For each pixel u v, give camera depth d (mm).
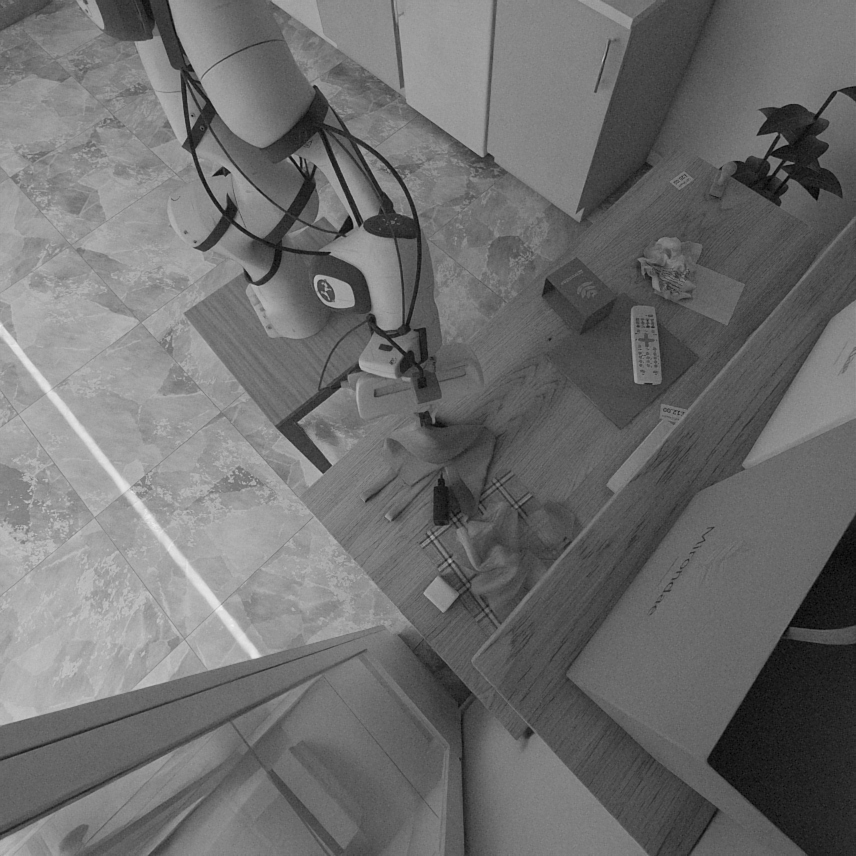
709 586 279
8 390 2076
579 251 1201
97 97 2674
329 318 1175
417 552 962
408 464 1019
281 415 1091
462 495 992
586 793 551
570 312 1138
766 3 1705
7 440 1998
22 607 1775
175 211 817
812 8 1628
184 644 1723
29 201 2430
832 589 345
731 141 2099
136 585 1795
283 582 1789
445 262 2261
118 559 1828
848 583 334
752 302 1143
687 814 368
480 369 749
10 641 1737
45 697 1674
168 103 702
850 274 529
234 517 1874
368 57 2517
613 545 436
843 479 234
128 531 1863
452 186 2415
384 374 652
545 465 1018
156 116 2616
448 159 2476
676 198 1252
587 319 1062
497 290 2204
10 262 2304
